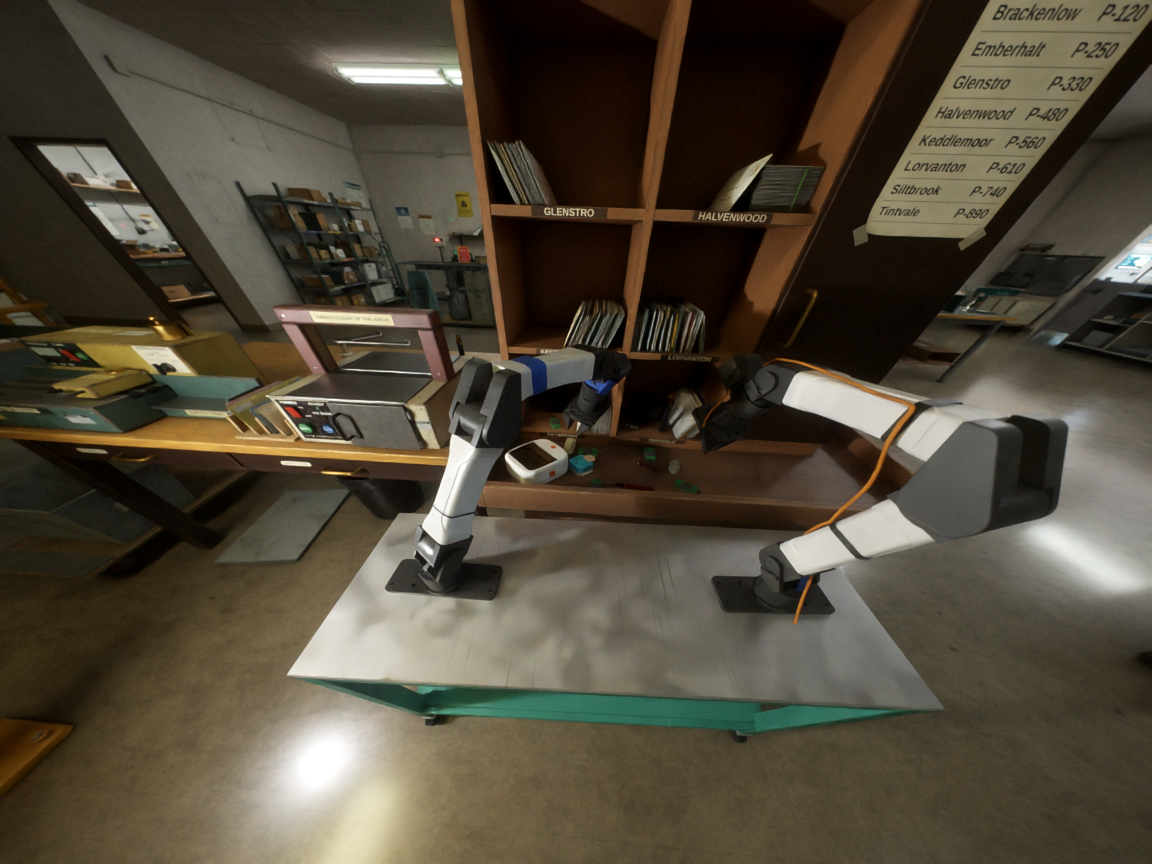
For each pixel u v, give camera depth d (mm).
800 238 565
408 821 758
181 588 1227
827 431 823
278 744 864
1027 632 1179
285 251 4410
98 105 2818
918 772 854
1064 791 832
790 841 749
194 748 853
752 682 444
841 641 494
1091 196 4991
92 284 3994
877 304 599
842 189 487
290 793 790
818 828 767
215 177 3552
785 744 894
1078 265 5136
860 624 517
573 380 511
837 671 459
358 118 4983
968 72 400
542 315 923
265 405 795
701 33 525
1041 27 373
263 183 4056
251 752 849
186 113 3266
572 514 868
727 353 740
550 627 499
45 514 1067
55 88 2759
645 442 923
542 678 441
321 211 4924
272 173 4156
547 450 797
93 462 1025
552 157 679
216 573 1284
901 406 310
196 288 5795
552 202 628
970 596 1295
